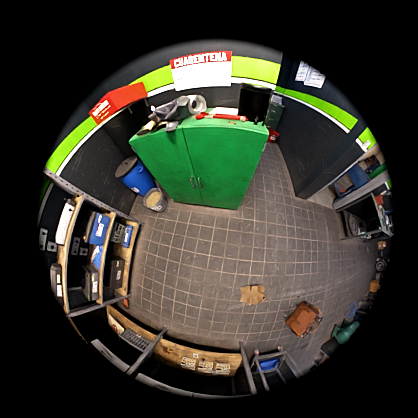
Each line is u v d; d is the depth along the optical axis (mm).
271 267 970
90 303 379
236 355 456
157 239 1115
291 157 1308
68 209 236
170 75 205
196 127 335
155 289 906
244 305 840
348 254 855
